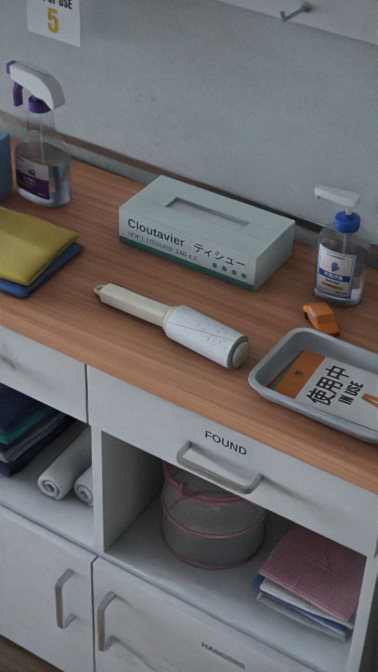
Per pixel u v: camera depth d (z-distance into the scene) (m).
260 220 1.723
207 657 1.828
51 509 1.945
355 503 1.473
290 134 1.715
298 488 1.517
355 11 1.544
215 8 1.675
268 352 1.578
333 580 1.756
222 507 1.774
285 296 1.679
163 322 1.576
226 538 1.903
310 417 1.471
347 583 1.752
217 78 1.735
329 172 1.711
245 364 1.557
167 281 1.699
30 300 1.653
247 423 1.477
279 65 1.665
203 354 1.549
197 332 1.542
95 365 1.582
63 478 1.942
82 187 1.896
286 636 1.758
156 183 1.796
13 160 1.957
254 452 1.528
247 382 1.528
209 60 1.727
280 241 1.703
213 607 1.797
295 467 1.500
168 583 1.831
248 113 1.737
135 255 1.749
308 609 1.735
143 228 1.733
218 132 1.785
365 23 1.545
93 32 1.819
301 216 1.780
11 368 1.724
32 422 1.971
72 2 1.750
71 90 1.906
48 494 1.958
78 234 1.745
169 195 1.770
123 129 1.887
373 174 1.672
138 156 1.899
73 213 1.834
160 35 1.752
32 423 1.982
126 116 1.870
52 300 1.655
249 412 1.483
